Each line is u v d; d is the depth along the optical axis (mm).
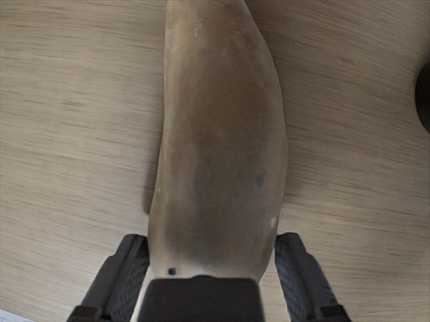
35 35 148
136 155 162
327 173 170
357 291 184
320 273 109
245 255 121
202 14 115
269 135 115
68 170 160
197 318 56
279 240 138
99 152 160
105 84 155
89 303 93
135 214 166
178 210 118
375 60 162
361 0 156
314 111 165
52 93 154
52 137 157
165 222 123
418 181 176
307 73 161
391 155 171
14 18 145
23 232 164
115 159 161
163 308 59
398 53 163
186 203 115
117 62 154
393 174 173
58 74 152
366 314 188
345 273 181
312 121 165
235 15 118
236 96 113
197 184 112
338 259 179
